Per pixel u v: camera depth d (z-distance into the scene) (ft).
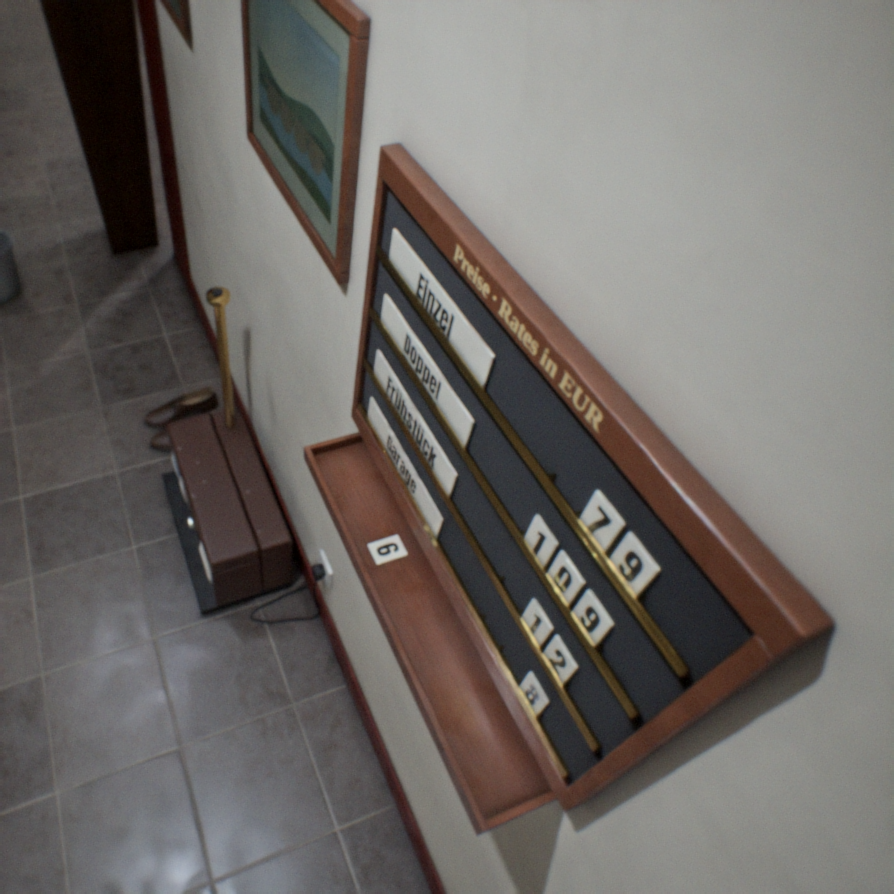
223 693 6.616
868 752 1.568
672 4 1.564
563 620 2.551
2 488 8.109
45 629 6.995
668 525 1.855
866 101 1.244
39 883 5.596
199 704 6.544
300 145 4.086
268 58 4.242
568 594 2.434
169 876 5.646
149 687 6.638
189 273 10.148
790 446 1.561
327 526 5.995
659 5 1.596
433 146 2.711
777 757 1.827
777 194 1.443
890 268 1.275
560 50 1.931
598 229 1.966
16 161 12.938
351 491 4.094
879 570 1.438
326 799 6.039
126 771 6.152
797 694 1.715
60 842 5.786
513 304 2.287
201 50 6.001
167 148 8.927
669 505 1.833
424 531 3.590
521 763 3.133
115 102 9.325
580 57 1.867
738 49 1.444
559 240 2.138
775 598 1.593
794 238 1.432
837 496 1.485
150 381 9.292
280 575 7.062
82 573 7.412
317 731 6.407
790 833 1.851
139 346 9.733
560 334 2.173
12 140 13.448
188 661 6.811
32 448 8.506
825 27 1.277
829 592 1.560
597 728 2.515
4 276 9.976
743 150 1.490
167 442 8.468
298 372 5.610
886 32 1.188
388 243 3.179
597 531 2.181
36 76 15.325
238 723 6.439
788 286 1.471
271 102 4.404
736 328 1.618
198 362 9.548
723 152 1.536
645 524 1.991
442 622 3.568
